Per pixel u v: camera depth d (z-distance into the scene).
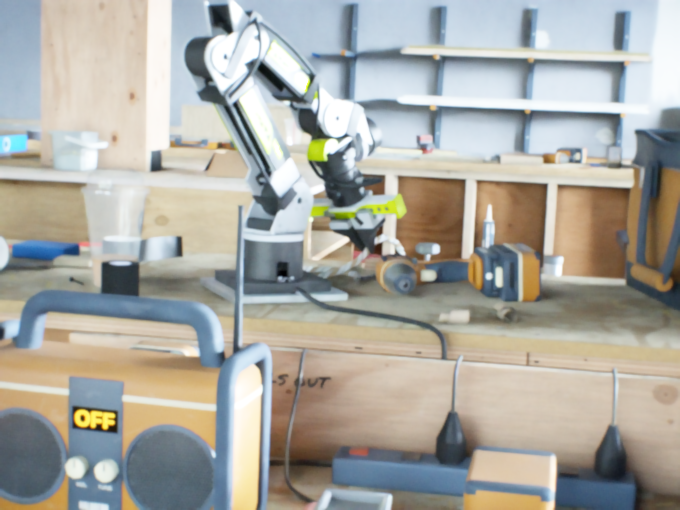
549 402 1.447
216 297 1.797
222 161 3.927
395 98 9.573
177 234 3.658
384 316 1.671
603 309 1.825
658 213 1.898
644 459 1.435
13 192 4.052
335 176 1.904
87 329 1.696
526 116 9.363
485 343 1.592
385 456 1.430
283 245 1.800
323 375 1.493
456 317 1.652
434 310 1.760
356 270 2.120
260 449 1.268
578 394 1.439
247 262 1.818
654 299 1.936
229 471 1.162
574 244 5.683
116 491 1.209
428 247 2.127
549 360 1.584
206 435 1.178
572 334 1.622
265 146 1.760
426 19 9.446
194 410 1.178
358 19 9.514
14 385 1.223
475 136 9.499
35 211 4.047
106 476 1.196
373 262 2.129
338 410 1.496
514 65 9.372
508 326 1.661
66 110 3.997
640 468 1.438
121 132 3.973
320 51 9.630
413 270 1.858
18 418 1.227
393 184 5.660
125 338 1.534
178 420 1.183
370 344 1.625
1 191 4.060
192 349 1.357
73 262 2.033
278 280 1.788
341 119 1.869
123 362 1.218
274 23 9.666
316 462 1.447
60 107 4.000
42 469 1.228
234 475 1.194
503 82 9.404
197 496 1.189
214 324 1.210
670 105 9.202
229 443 1.158
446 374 1.465
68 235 4.037
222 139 6.316
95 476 1.213
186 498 1.192
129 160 3.981
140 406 1.192
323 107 1.843
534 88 9.368
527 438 1.458
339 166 1.896
